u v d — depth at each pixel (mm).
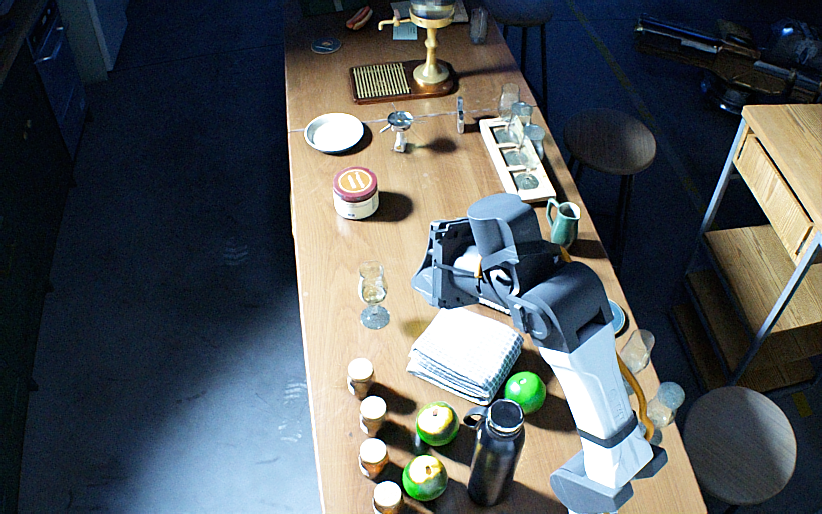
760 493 1411
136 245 2805
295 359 2458
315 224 1578
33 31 2511
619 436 695
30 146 2469
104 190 3026
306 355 1354
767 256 2148
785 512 2030
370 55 2023
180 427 2268
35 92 2537
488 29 2125
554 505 1152
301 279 1476
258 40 3817
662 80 3593
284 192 3002
